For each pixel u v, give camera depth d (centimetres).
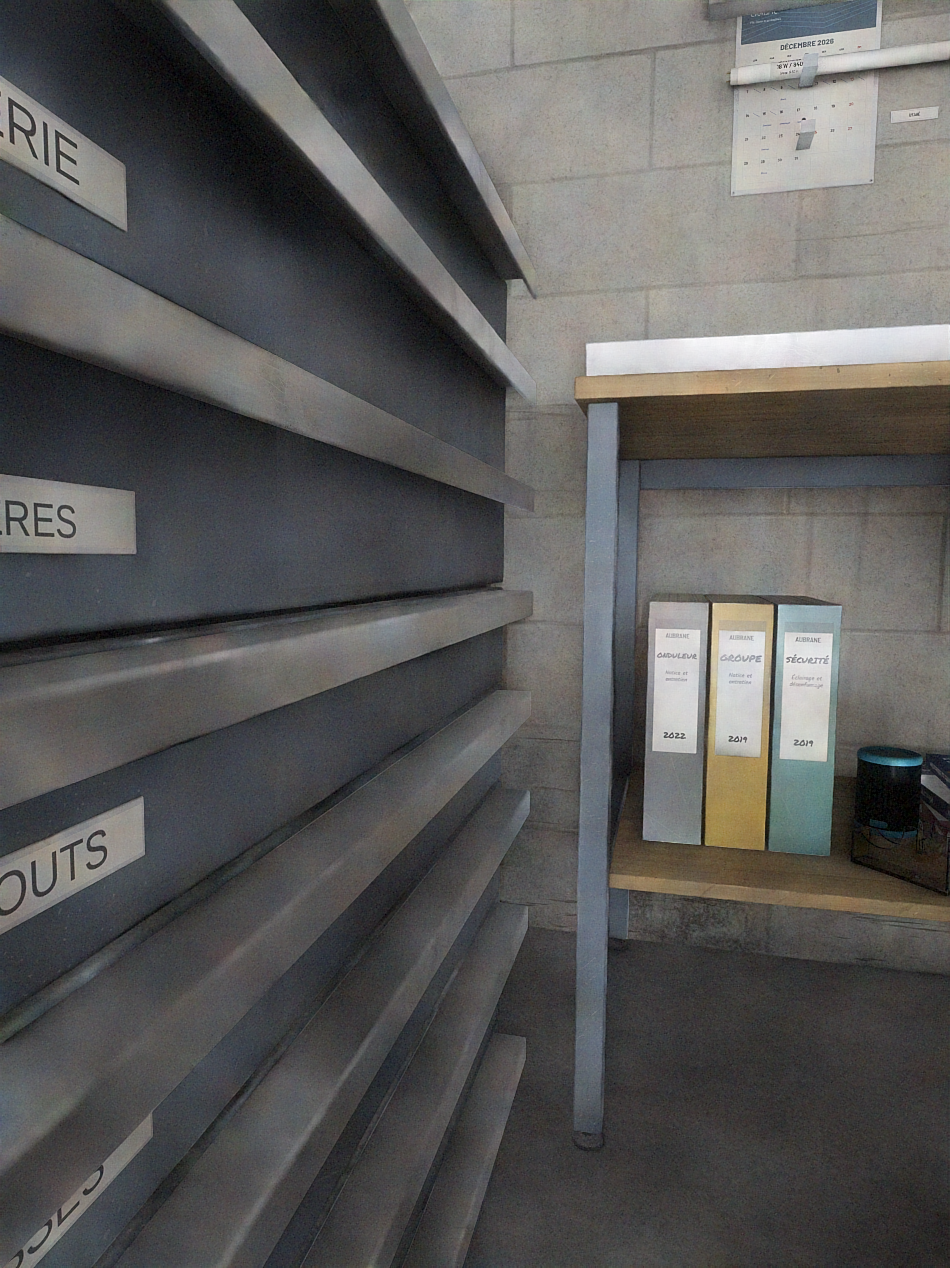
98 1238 25.1
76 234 22.9
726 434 113.0
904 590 138.0
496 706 70.6
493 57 146.5
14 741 17.0
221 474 30.6
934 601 137.0
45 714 17.8
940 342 81.9
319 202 37.5
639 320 144.4
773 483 137.2
